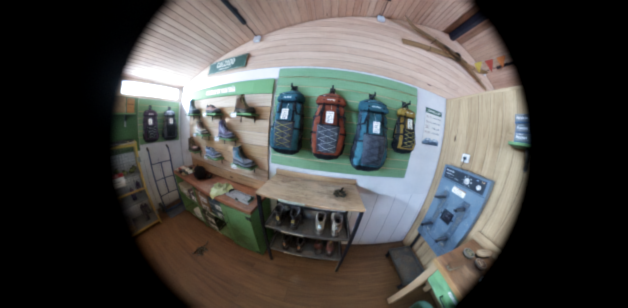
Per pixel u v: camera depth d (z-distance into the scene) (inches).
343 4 25.94
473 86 29.20
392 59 34.52
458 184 23.20
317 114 34.25
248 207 33.83
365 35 33.77
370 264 35.99
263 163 44.31
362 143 32.51
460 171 23.44
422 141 38.20
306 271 32.95
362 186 43.22
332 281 28.75
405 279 21.77
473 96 19.43
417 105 36.41
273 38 36.75
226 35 28.24
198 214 39.17
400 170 40.18
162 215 26.14
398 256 34.30
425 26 28.12
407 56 33.35
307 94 39.01
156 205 26.14
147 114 21.80
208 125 44.59
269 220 34.93
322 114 33.75
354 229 28.59
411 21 28.54
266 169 44.60
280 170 43.89
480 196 13.61
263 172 44.96
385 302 16.31
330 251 34.60
